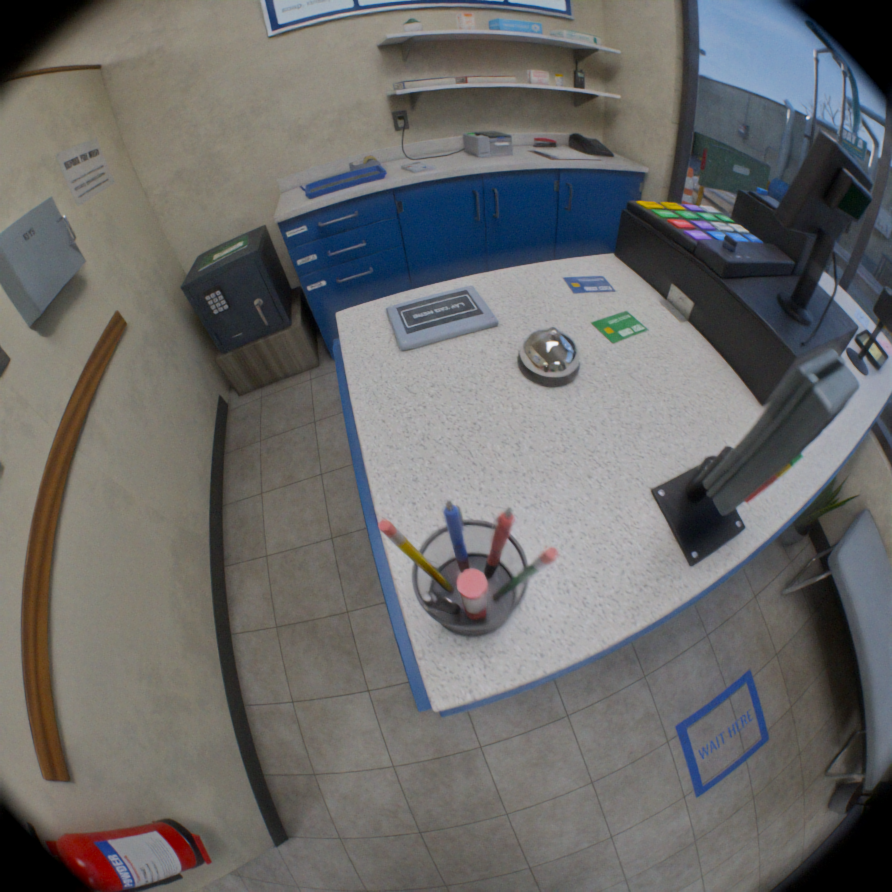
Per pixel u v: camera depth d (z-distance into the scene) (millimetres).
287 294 1740
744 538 303
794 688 690
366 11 697
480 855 622
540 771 810
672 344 474
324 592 1252
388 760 884
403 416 448
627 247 577
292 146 1240
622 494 359
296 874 537
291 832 678
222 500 1515
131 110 663
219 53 657
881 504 588
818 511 832
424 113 1279
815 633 783
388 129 1315
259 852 493
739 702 763
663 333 489
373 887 528
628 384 439
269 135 1146
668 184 1315
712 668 881
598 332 499
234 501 1508
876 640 374
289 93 996
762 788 466
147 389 1110
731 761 622
